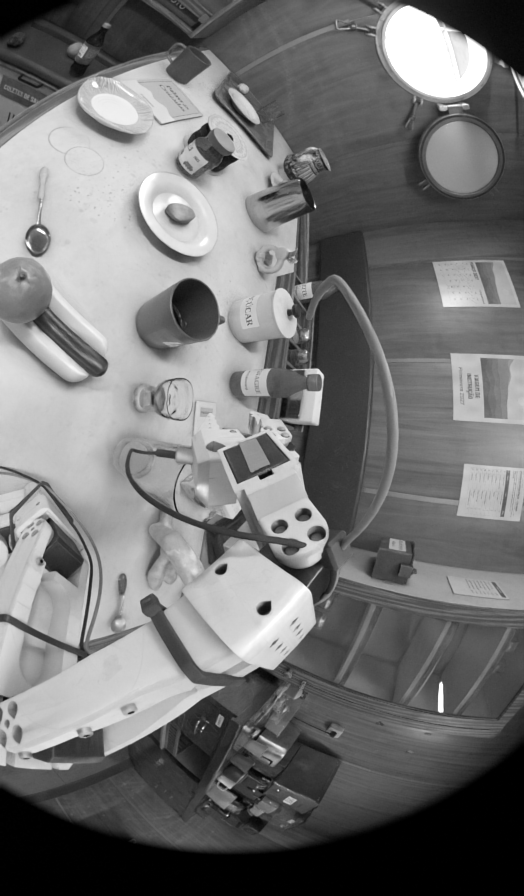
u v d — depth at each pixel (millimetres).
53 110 106
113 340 270
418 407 831
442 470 716
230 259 430
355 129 511
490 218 573
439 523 671
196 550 400
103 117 156
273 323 383
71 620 88
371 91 303
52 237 185
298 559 66
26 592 72
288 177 595
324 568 71
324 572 73
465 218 677
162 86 201
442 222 784
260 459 106
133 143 220
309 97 419
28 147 114
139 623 294
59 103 105
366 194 847
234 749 343
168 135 262
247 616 52
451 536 623
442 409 761
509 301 564
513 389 553
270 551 82
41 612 82
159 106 219
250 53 252
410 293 909
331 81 318
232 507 313
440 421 759
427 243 851
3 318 127
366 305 1013
